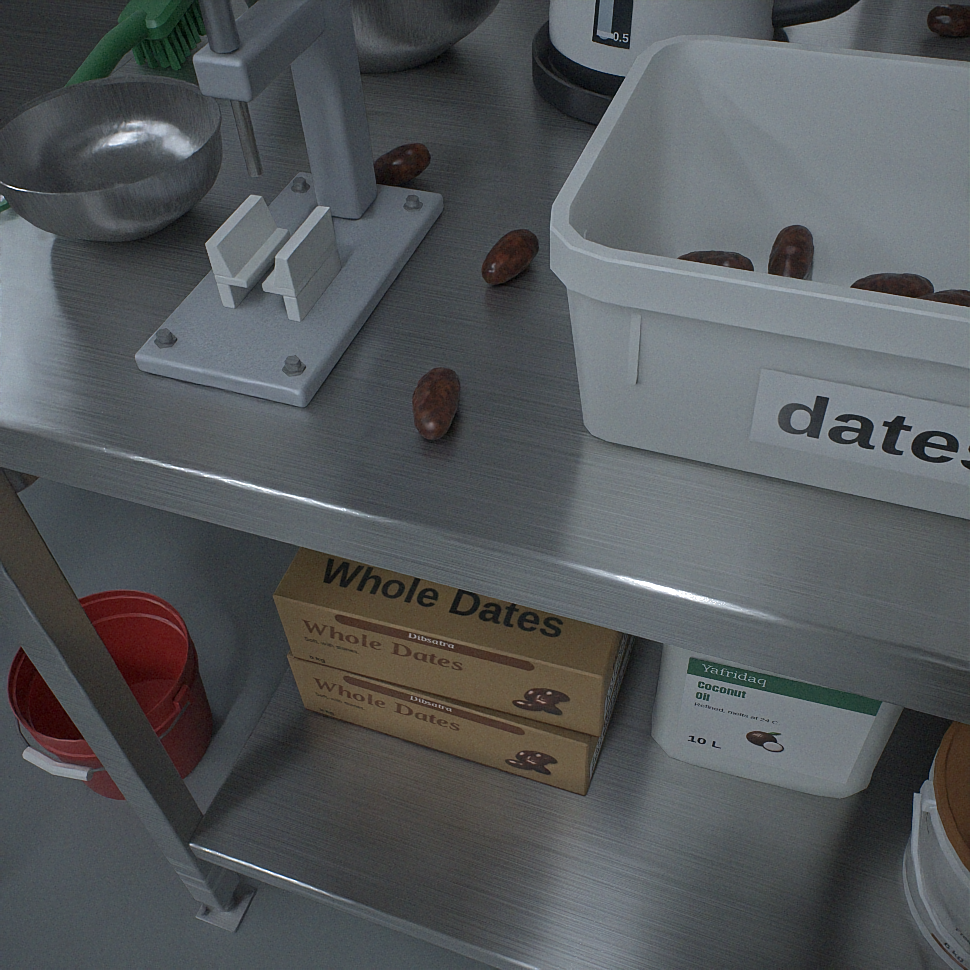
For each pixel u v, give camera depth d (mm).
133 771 927
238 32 478
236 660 1464
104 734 880
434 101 728
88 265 609
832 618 414
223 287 544
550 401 510
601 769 1086
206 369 521
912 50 746
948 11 744
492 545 449
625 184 482
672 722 1034
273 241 558
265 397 517
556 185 645
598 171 437
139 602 1329
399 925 997
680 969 947
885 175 517
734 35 655
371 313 565
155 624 1356
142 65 789
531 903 995
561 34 689
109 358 549
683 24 641
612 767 1087
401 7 674
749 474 470
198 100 638
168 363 526
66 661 797
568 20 676
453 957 1175
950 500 430
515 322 553
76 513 1673
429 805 1068
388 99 733
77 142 658
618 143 459
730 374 416
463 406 510
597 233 450
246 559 1590
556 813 1056
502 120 704
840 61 490
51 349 556
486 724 1025
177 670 1419
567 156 668
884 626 411
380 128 705
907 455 417
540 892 1001
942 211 518
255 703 1415
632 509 459
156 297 584
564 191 419
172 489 505
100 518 1663
